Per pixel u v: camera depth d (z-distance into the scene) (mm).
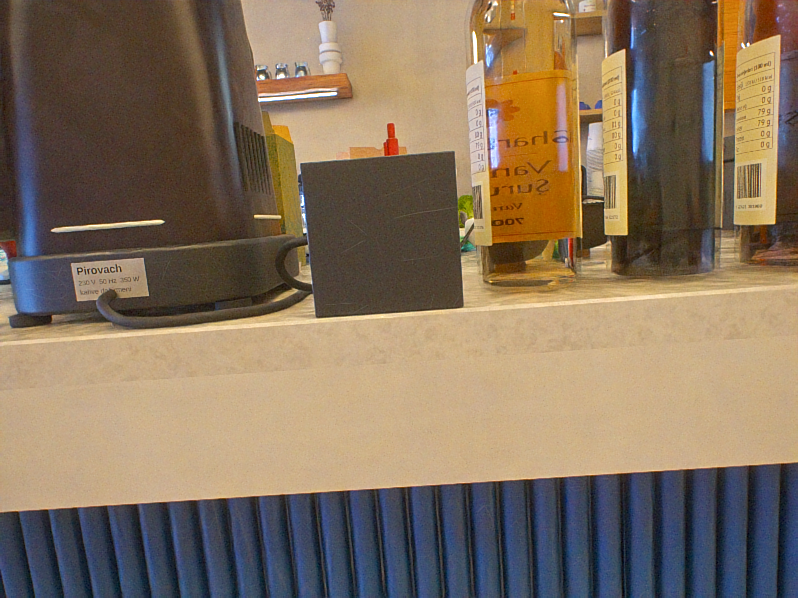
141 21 345
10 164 367
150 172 355
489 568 382
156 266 358
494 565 383
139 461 331
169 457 330
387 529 380
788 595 384
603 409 321
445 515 378
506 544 383
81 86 349
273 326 317
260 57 2588
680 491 371
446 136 2628
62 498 336
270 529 380
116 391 325
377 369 319
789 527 376
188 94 357
